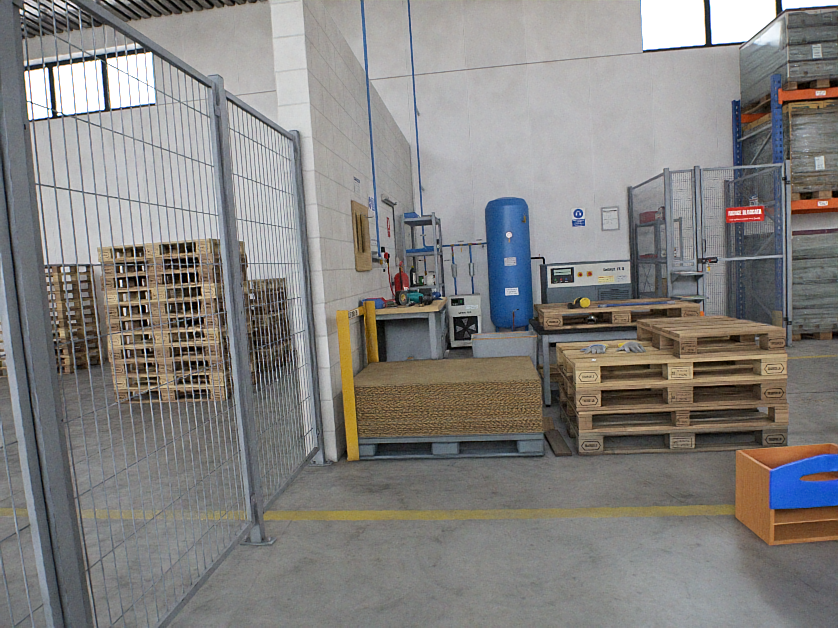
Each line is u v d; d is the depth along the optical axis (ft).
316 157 10.677
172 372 17.263
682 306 13.507
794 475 6.651
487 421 10.632
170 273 16.962
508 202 23.484
